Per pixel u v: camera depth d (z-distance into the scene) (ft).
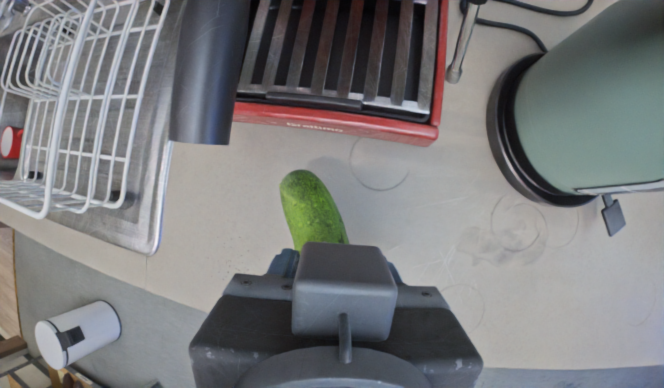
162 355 4.358
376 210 0.870
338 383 0.201
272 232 0.920
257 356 0.251
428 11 0.695
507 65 0.793
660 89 0.241
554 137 0.535
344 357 0.218
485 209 0.818
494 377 3.528
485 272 0.820
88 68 1.069
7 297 5.298
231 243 0.943
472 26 0.389
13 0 0.889
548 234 0.784
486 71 0.806
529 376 3.433
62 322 3.406
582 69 0.395
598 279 0.749
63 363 3.129
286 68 0.854
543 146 0.590
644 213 0.710
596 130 0.402
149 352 4.405
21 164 1.059
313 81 0.749
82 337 3.531
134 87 1.018
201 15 0.266
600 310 0.746
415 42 0.793
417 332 0.296
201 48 0.276
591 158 0.452
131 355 4.485
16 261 5.118
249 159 0.928
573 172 0.536
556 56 0.492
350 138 0.878
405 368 0.229
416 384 0.214
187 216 0.967
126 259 1.019
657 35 0.208
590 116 0.404
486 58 0.804
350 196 0.881
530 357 0.793
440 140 0.836
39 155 1.134
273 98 0.737
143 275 1.006
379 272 0.294
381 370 0.214
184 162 0.966
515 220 0.803
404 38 0.708
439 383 0.249
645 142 0.307
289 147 0.907
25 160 1.144
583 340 0.757
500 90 0.733
